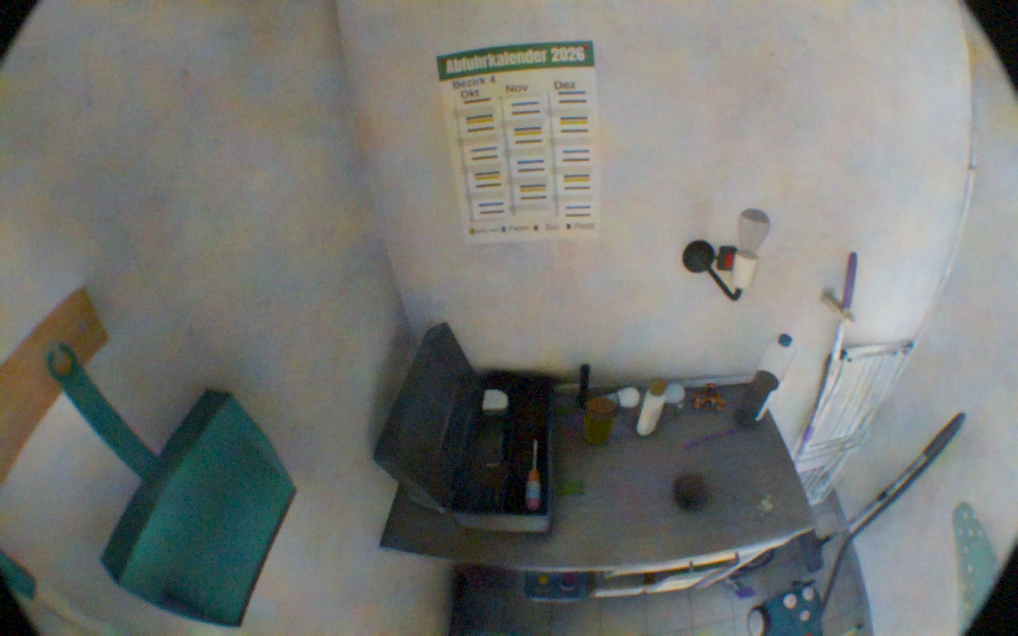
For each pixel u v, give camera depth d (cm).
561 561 58.1
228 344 33.8
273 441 40.0
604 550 58.6
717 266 69.5
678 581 90.3
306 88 43.7
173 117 21.3
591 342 88.3
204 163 27.7
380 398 73.7
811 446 92.0
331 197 55.8
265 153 38.0
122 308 18.9
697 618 88.2
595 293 79.6
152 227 22.0
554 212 69.2
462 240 75.6
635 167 61.2
